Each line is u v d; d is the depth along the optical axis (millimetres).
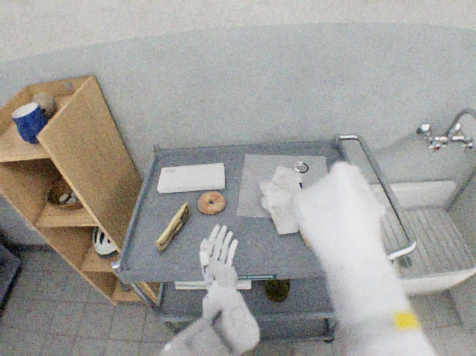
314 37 801
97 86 899
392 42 798
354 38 797
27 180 896
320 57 845
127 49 830
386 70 866
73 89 912
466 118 985
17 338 1358
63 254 1068
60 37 792
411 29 763
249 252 715
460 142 1074
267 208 795
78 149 785
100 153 911
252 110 991
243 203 837
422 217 1349
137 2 730
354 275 281
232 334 402
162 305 980
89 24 769
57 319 1445
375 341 236
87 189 825
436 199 1280
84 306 1500
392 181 1255
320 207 357
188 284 997
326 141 990
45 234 972
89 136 847
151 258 724
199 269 668
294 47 825
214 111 996
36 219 930
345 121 1020
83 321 1435
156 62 863
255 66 872
